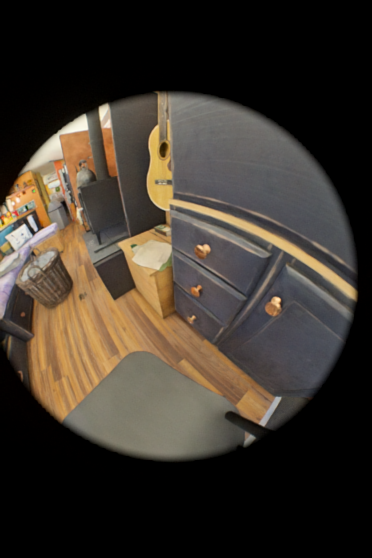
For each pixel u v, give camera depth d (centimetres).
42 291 76.1
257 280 27.2
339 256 9.8
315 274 15.5
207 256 36.8
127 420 18.7
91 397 21.5
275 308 21.9
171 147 23.5
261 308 28.8
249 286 29.4
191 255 42.4
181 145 21.3
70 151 53.4
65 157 54.0
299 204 12.3
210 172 21.5
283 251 19.9
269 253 21.9
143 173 59.6
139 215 75.7
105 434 14.9
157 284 62.3
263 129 9.1
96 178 60.9
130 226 76.1
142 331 81.6
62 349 66.0
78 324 82.6
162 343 75.6
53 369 53.7
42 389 41.0
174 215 38.7
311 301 16.4
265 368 37.0
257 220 20.5
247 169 15.7
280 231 17.8
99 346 72.0
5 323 44.5
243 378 54.7
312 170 7.9
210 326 55.9
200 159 20.9
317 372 17.2
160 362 30.9
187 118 15.2
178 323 85.4
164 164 45.7
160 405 22.4
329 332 14.0
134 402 22.5
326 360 14.8
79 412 17.5
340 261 9.8
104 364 63.5
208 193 25.2
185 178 27.1
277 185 13.5
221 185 21.6
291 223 14.9
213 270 37.6
